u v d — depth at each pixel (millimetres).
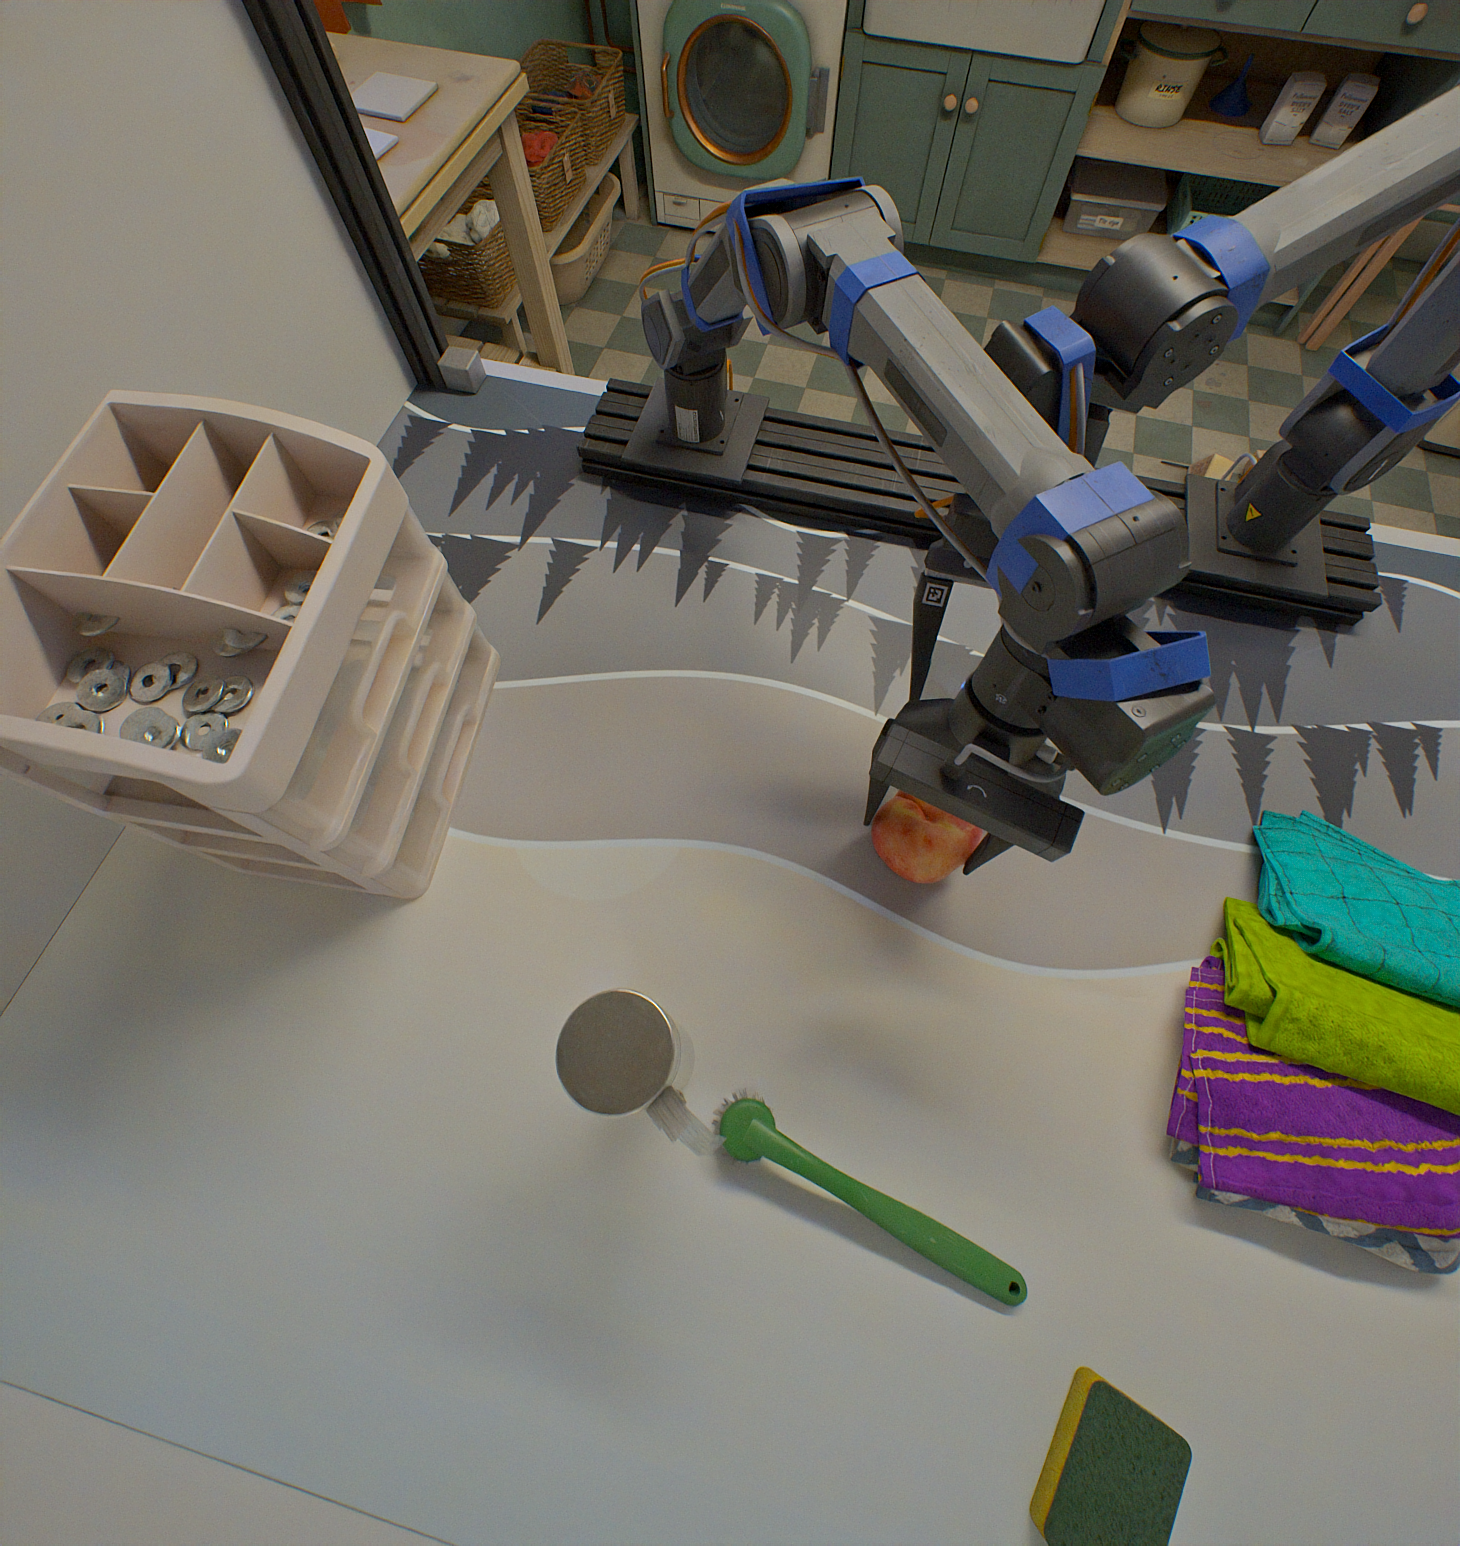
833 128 2155
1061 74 1898
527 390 910
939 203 2237
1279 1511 466
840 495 784
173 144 563
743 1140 523
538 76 2261
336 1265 518
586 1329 504
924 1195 539
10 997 593
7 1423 453
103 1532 395
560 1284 514
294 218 684
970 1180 544
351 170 689
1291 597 757
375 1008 593
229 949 613
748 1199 538
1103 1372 495
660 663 738
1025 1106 566
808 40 1974
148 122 542
